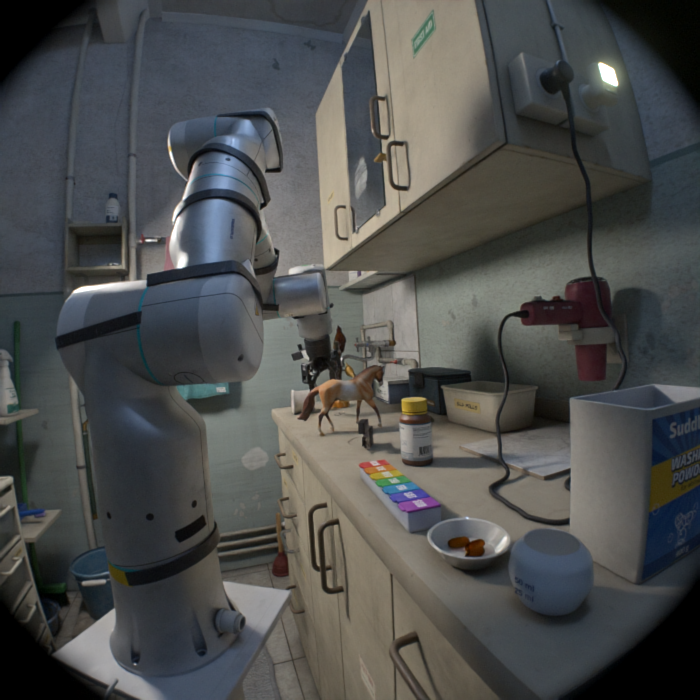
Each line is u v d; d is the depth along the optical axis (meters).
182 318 0.350
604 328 0.642
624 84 0.597
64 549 1.518
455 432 0.818
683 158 0.544
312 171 1.926
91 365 0.355
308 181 1.919
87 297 0.369
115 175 1.627
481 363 1.122
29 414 1.305
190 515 0.380
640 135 0.601
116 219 1.533
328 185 1.236
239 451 1.783
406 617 0.389
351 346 1.974
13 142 1.472
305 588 0.982
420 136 0.676
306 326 0.997
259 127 0.569
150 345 0.352
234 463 1.775
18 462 1.472
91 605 1.273
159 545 0.355
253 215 0.482
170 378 0.376
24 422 1.488
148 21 1.662
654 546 0.263
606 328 0.643
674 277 0.590
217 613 0.394
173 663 0.342
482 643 0.236
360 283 1.725
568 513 0.405
